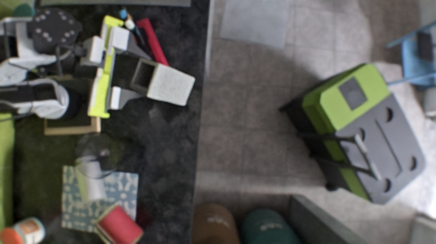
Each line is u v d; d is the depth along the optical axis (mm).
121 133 645
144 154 642
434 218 1303
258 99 1475
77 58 347
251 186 1449
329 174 1335
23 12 529
